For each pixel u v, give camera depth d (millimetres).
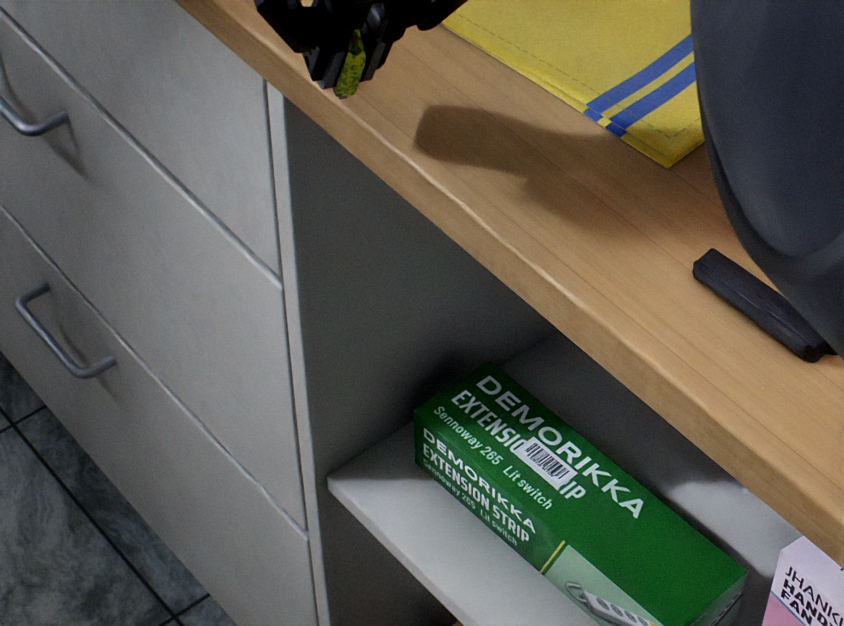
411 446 1256
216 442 1355
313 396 1160
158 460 1500
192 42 1022
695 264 817
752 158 201
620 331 794
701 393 773
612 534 1147
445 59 921
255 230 1085
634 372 796
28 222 1461
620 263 826
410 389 1247
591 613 1165
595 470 1184
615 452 1275
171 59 1058
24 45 1256
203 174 1106
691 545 1149
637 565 1132
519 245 826
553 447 1194
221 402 1293
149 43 1072
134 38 1087
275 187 1031
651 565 1133
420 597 1448
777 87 190
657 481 1260
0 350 1763
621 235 839
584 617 1169
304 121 991
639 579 1124
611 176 869
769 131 194
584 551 1135
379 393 1219
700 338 797
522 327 1315
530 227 836
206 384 1300
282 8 743
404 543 1194
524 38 936
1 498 1755
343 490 1220
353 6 759
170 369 1349
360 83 899
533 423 1207
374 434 1246
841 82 181
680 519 1163
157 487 1545
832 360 797
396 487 1228
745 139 201
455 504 1223
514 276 835
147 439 1494
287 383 1170
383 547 1352
